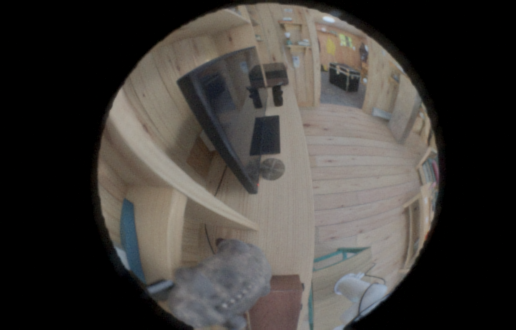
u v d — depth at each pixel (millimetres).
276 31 633
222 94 181
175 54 167
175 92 280
